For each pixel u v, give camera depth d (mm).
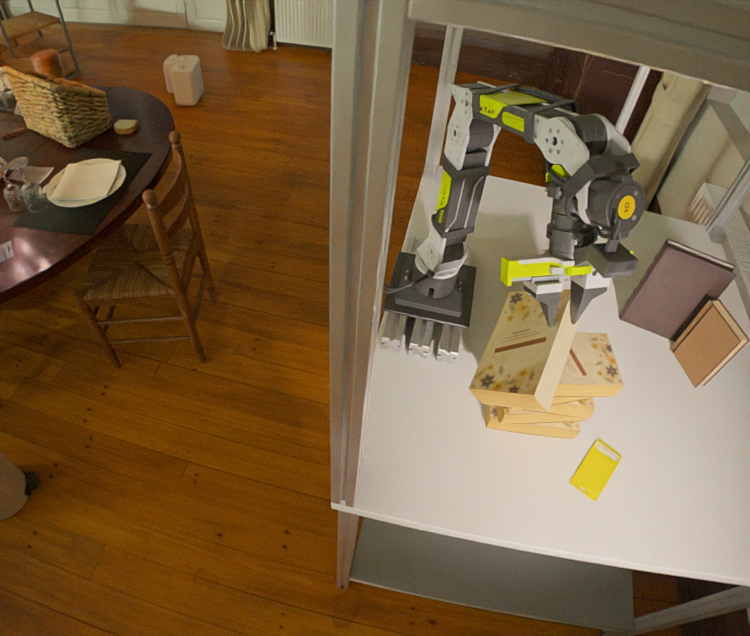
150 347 2057
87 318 1717
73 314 2135
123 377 1950
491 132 777
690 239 1379
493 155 3230
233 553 1552
